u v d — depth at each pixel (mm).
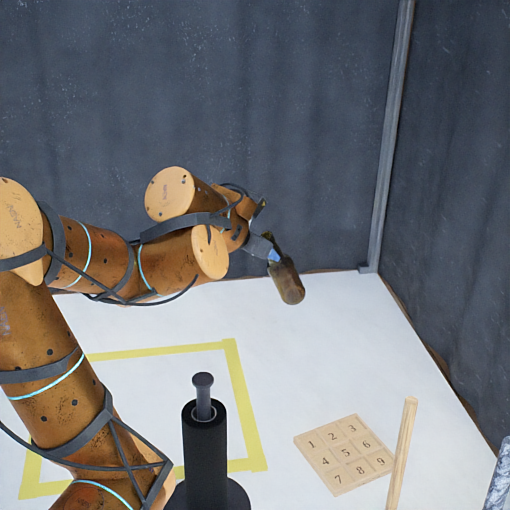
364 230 2036
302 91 1772
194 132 1790
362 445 1443
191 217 1032
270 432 1483
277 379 1640
